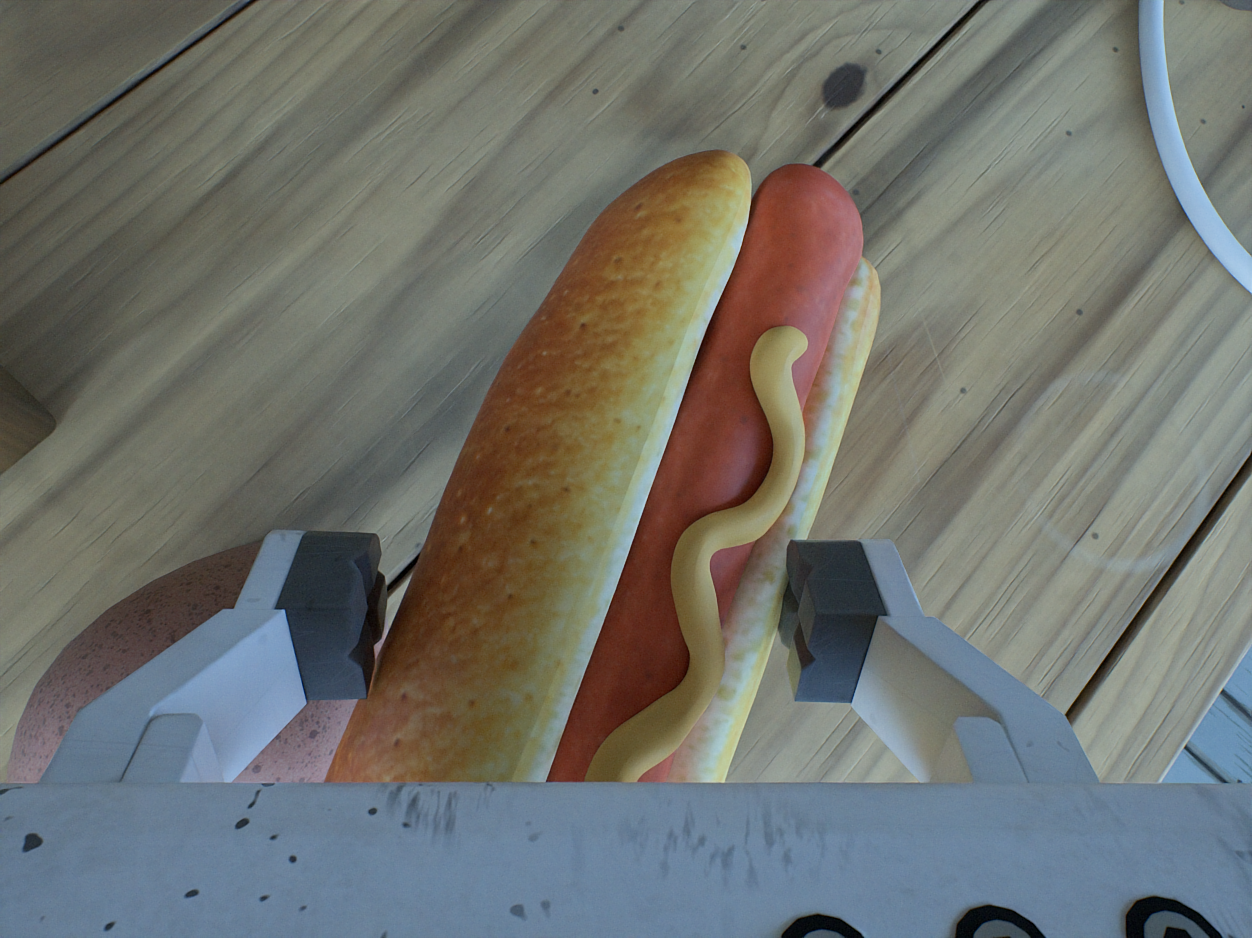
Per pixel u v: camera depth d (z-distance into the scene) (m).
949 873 0.080
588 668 0.123
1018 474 0.248
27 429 0.211
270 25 0.257
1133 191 0.276
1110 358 0.260
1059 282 0.265
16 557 0.214
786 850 0.081
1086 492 0.249
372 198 0.247
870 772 0.223
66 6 0.251
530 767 0.114
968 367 0.254
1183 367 0.262
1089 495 0.249
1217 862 0.082
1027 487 0.247
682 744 0.132
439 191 0.250
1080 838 0.083
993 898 0.079
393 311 0.240
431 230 0.247
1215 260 0.273
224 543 0.220
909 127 0.272
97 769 0.093
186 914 0.074
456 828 0.081
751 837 0.082
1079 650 0.237
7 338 0.226
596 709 0.121
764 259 0.130
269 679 0.115
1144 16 0.286
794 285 0.128
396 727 0.120
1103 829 0.084
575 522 0.119
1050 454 0.250
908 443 0.247
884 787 0.088
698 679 0.121
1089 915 0.078
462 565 0.123
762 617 0.133
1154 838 0.084
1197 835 0.084
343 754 0.127
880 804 0.086
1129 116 0.282
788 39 0.275
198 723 0.098
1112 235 0.271
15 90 0.243
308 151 0.248
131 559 0.217
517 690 0.115
